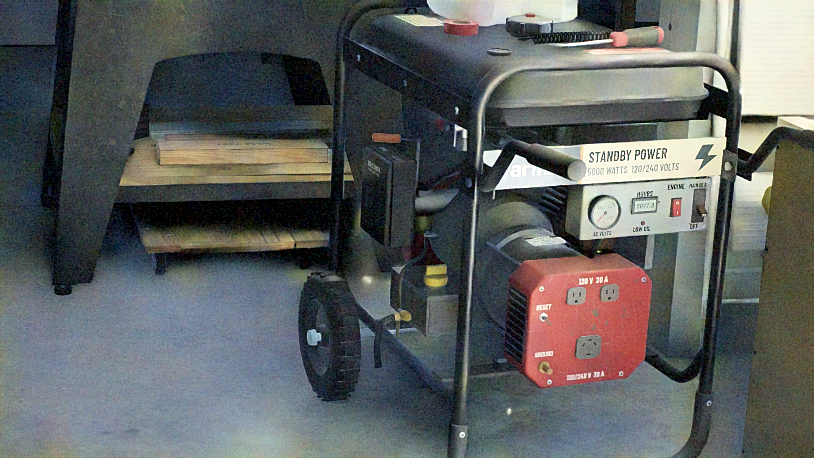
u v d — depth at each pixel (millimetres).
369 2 3097
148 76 3649
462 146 2787
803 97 3303
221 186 3742
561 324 2752
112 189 3677
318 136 4059
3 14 6509
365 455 2946
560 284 2728
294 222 4005
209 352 3403
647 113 2722
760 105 3281
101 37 3607
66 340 3432
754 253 3470
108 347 3404
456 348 2673
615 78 2680
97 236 3688
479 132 2562
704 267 3332
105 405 3110
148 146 3963
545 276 2715
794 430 2744
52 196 4376
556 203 3114
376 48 2999
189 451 2928
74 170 3648
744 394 3309
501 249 2936
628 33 2836
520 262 2867
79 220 3672
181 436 2989
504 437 3050
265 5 3688
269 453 2935
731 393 3311
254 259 4023
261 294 3773
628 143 2683
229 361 3359
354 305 3081
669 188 2751
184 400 3151
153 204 4102
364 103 3785
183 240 3835
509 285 2783
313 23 3720
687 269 3441
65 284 3691
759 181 3314
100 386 3199
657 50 2821
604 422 3139
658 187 2742
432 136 5374
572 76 2649
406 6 3130
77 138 3636
